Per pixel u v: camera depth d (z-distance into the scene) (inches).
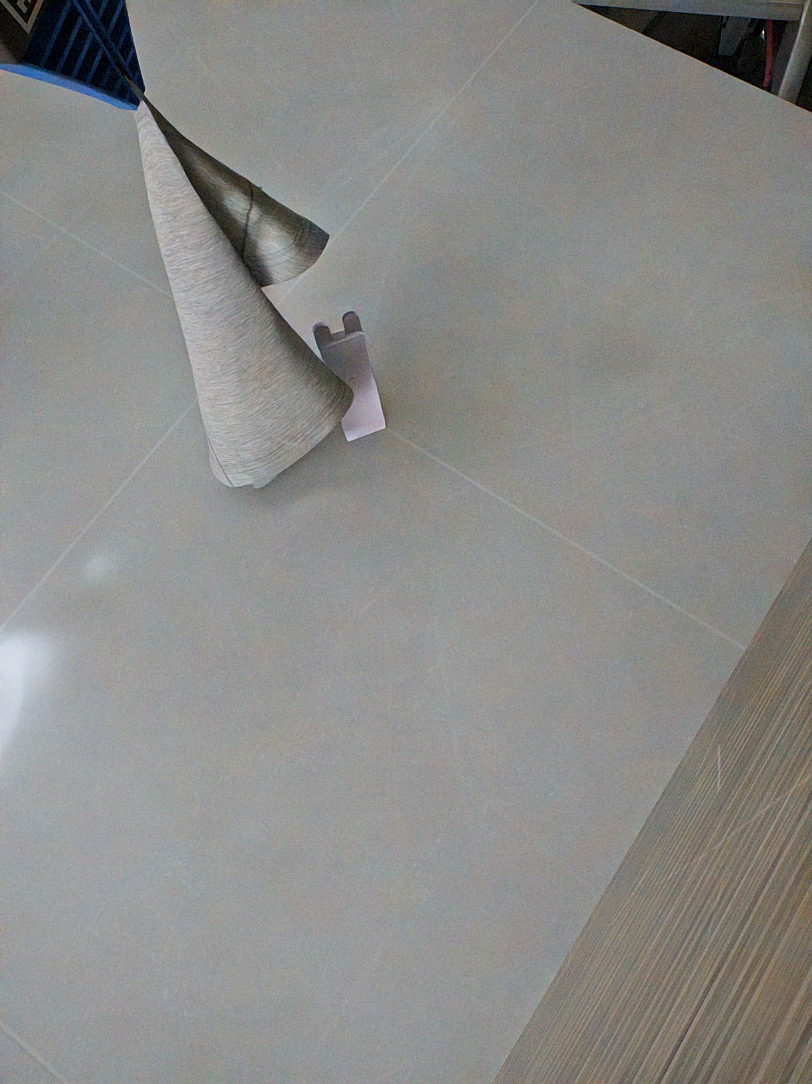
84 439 27.96
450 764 24.25
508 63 32.51
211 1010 22.44
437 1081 21.74
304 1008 22.38
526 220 30.16
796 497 26.49
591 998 17.51
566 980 20.79
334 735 24.62
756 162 30.64
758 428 27.28
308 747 24.54
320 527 26.70
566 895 23.05
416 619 25.64
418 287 29.42
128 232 30.57
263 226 18.83
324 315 29.18
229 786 24.26
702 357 28.17
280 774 24.32
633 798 23.79
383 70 32.60
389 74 32.53
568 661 25.08
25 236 30.66
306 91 32.40
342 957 22.74
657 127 31.29
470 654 25.25
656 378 27.98
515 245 29.84
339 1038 22.13
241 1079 21.91
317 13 33.66
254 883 23.41
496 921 22.90
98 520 27.02
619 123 31.41
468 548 26.31
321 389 23.52
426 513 26.73
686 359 28.17
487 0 33.58
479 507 26.73
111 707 25.10
